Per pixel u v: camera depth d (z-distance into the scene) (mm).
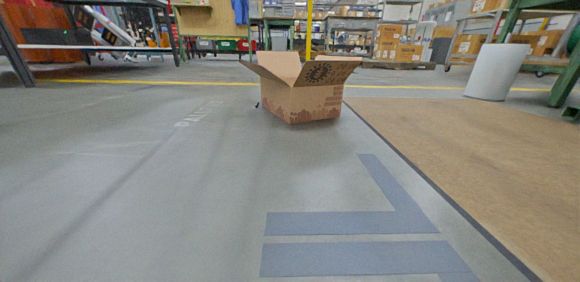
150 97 1103
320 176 446
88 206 347
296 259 267
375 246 288
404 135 667
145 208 346
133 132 649
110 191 384
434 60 5296
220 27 3499
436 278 249
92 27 2867
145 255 268
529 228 319
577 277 249
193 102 1024
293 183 420
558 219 338
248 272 251
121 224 313
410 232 312
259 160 504
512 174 463
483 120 841
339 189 406
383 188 411
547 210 357
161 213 336
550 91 1624
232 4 3301
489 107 1053
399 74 2624
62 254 266
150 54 3499
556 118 913
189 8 3367
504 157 539
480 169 480
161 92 1231
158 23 3583
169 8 3333
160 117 794
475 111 972
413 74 2669
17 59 1192
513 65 1132
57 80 1545
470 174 458
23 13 2519
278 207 355
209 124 734
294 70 1018
